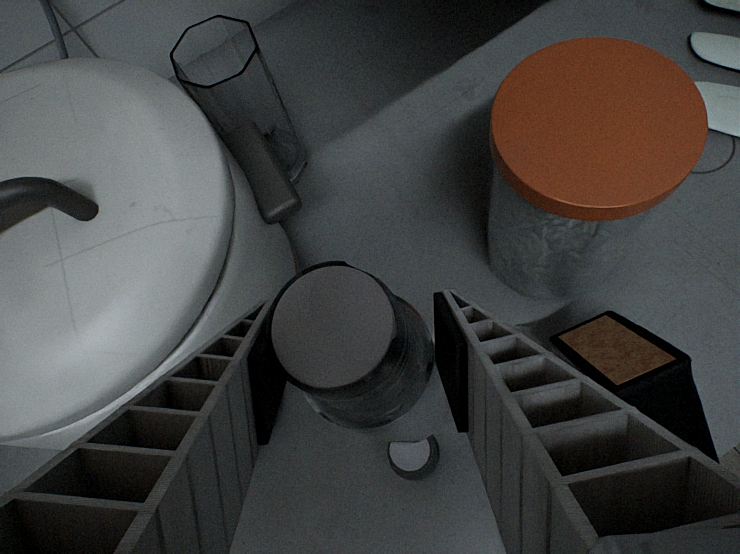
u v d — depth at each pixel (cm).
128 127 29.7
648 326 43.0
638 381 29.9
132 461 6.5
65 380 25.9
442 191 50.1
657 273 44.5
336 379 10.0
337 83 56.4
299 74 57.6
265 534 41.6
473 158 50.8
